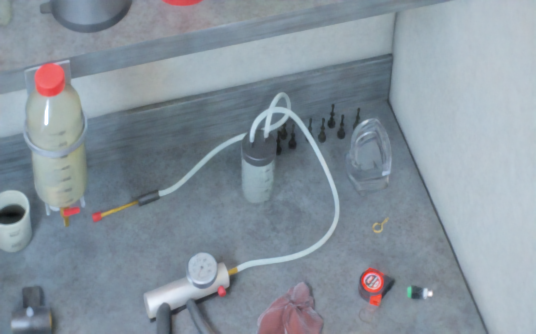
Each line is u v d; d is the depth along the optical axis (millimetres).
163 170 2001
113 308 1813
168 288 1791
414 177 2011
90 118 1944
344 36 2019
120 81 1923
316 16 1658
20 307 1807
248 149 1899
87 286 1838
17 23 1611
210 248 1896
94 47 1585
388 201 1974
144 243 1898
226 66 1977
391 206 1968
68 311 1806
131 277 1853
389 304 1837
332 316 1819
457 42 1772
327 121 2090
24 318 1746
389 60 2068
